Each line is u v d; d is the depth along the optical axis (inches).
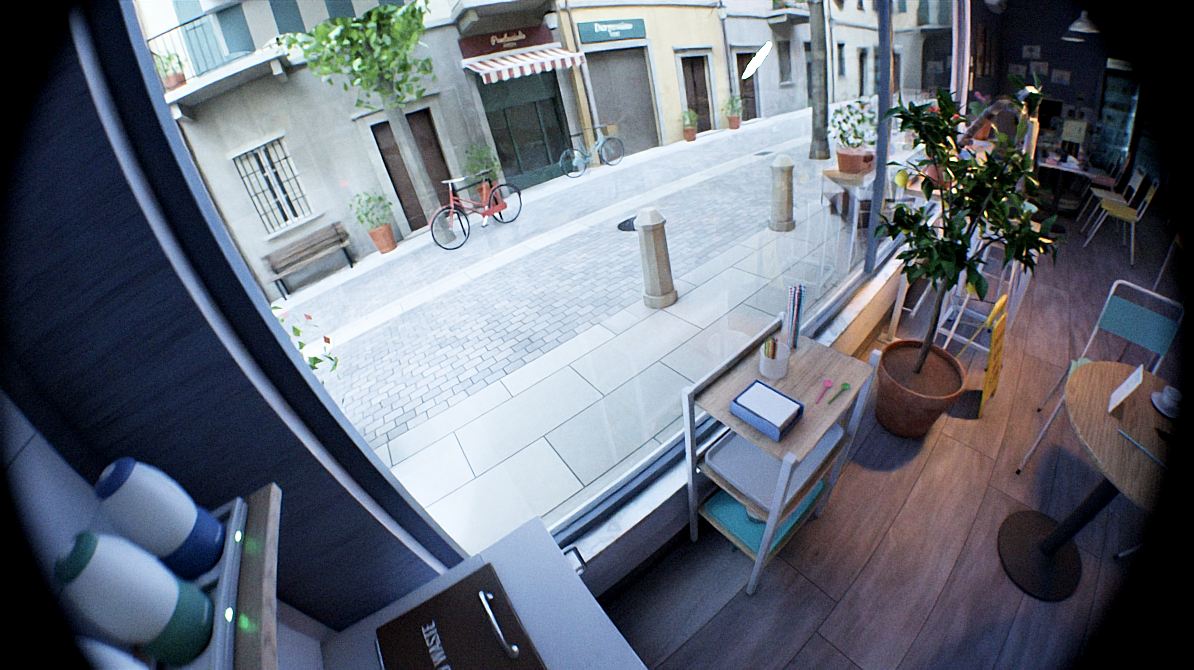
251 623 9.64
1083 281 71.83
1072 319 63.33
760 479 39.34
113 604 5.80
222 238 16.04
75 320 10.36
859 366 35.35
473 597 23.22
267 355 18.65
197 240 14.63
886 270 75.42
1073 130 88.31
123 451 13.09
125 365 12.51
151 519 9.28
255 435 17.82
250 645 8.89
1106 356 50.62
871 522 48.72
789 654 37.64
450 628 21.39
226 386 16.17
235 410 16.78
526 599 22.99
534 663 18.89
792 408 31.65
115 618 5.72
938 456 53.01
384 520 25.53
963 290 86.90
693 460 42.79
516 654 19.42
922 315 83.86
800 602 42.88
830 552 47.32
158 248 12.36
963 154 66.38
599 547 41.79
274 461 18.89
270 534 13.54
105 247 10.67
